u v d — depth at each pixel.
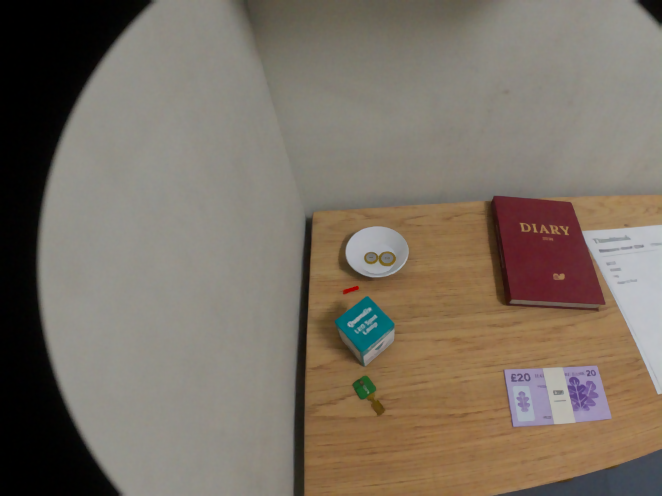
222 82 0.250
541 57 0.392
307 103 0.418
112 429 0.111
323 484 0.332
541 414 0.377
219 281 0.232
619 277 0.497
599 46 0.379
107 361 0.116
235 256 0.266
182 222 0.186
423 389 0.395
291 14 0.323
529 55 0.389
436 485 0.334
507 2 0.332
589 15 0.344
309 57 0.367
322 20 0.333
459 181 0.571
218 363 0.218
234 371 0.243
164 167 0.169
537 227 0.525
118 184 0.131
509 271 0.473
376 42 0.362
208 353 0.205
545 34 0.366
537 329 0.444
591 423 0.371
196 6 0.195
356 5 0.324
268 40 0.343
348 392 0.391
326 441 0.358
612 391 0.394
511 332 0.441
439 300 0.467
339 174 0.527
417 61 0.387
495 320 0.451
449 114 0.456
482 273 0.496
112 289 0.124
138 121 0.144
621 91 0.438
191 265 0.194
